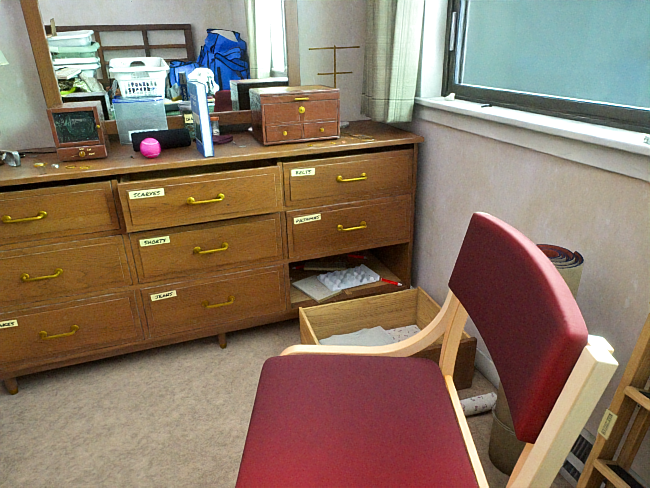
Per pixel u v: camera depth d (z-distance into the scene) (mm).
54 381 1791
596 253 1211
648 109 1126
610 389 1236
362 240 1922
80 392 1730
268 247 1793
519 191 1441
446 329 1113
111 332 1711
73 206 1509
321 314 1901
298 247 1836
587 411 587
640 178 1053
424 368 1083
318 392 1001
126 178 1729
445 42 1818
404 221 1955
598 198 1179
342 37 2060
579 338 586
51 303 1606
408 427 916
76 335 1672
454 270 1036
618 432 1101
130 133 1781
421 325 2011
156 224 1572
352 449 864
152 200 1535
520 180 1429
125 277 1655
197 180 1562
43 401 1692
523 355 696
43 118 1802
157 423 1580
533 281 723
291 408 960
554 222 1328
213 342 1994
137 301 1705
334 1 1993
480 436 1493
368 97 1933
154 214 1554
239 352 1926
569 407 590
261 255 1796
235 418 1591
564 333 594
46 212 1489
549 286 677
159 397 1695
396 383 1031
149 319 1745
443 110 1731
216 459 1438
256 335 2033
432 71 1851
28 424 1591
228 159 1602
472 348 1626
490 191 1571
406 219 1959
